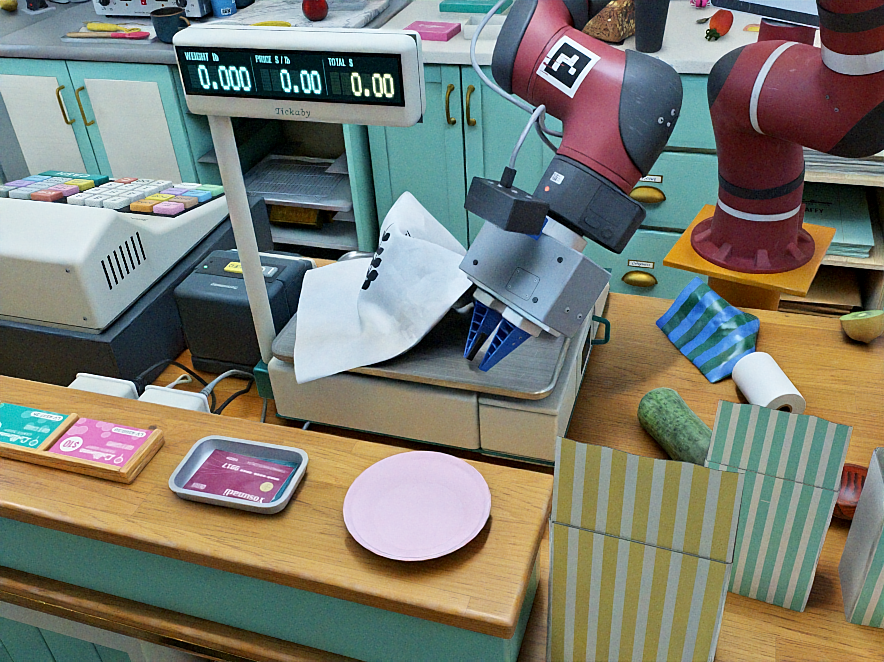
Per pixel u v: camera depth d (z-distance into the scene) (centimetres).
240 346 108.3
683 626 64.3
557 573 66.3
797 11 126.3
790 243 146.8
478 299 88.0
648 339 113.8
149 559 78.7
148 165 274.3
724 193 145.8
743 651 75.3
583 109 82.3
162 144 267.7
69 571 84.8
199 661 102.0
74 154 281.6
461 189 253.0
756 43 126.9
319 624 75.7
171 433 83.9
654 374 107.7
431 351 95.7
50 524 76.6
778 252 146.4
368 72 75.3
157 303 111.3
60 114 273.9
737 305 154.0
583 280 81.0
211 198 126.0
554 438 91.3
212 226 123.9
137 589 82.6
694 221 161.5
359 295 100.1
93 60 259.3
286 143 319.7
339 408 99.2
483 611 64.6
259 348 107.3
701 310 110.6
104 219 102.6
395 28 249.7
